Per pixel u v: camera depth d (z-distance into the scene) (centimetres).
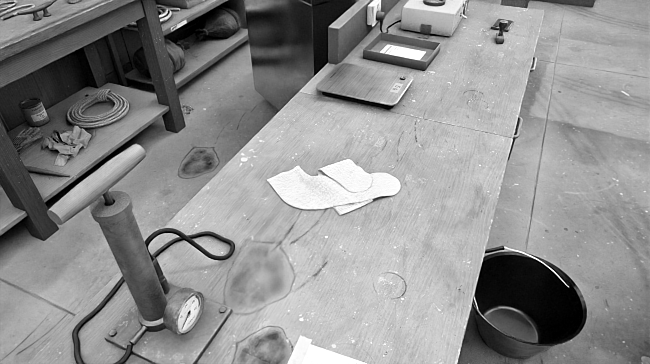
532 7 449.9
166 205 238.8
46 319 187.3
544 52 371.7
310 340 78.7
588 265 204.1
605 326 180.7
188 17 310.5
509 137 124.6
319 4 215.2
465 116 132.8
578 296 164.0
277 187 109.4
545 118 296.9
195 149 276.6
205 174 258.0
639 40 386.5
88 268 207.4
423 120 131.5
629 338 176.6
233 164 117.2
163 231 79.8
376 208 103.8
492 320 183.1
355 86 141.4
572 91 322.6
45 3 198.9
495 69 155.1
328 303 84.6
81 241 220.2
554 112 301.9
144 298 74.3
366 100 135.6
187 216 102.8
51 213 56.0
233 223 100.9
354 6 166.7
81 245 218.2
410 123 130.4
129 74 327.5
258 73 295.7
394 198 106.3
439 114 133.8
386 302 84.5
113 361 76.5
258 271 90.5
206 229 99.6
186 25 376.2
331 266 91.2
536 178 251.3
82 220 231.3
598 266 203.5
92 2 213.5
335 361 75.7
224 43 366.3
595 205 233.5
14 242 220.4
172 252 94.7
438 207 103.7
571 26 411.9
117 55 313.3
